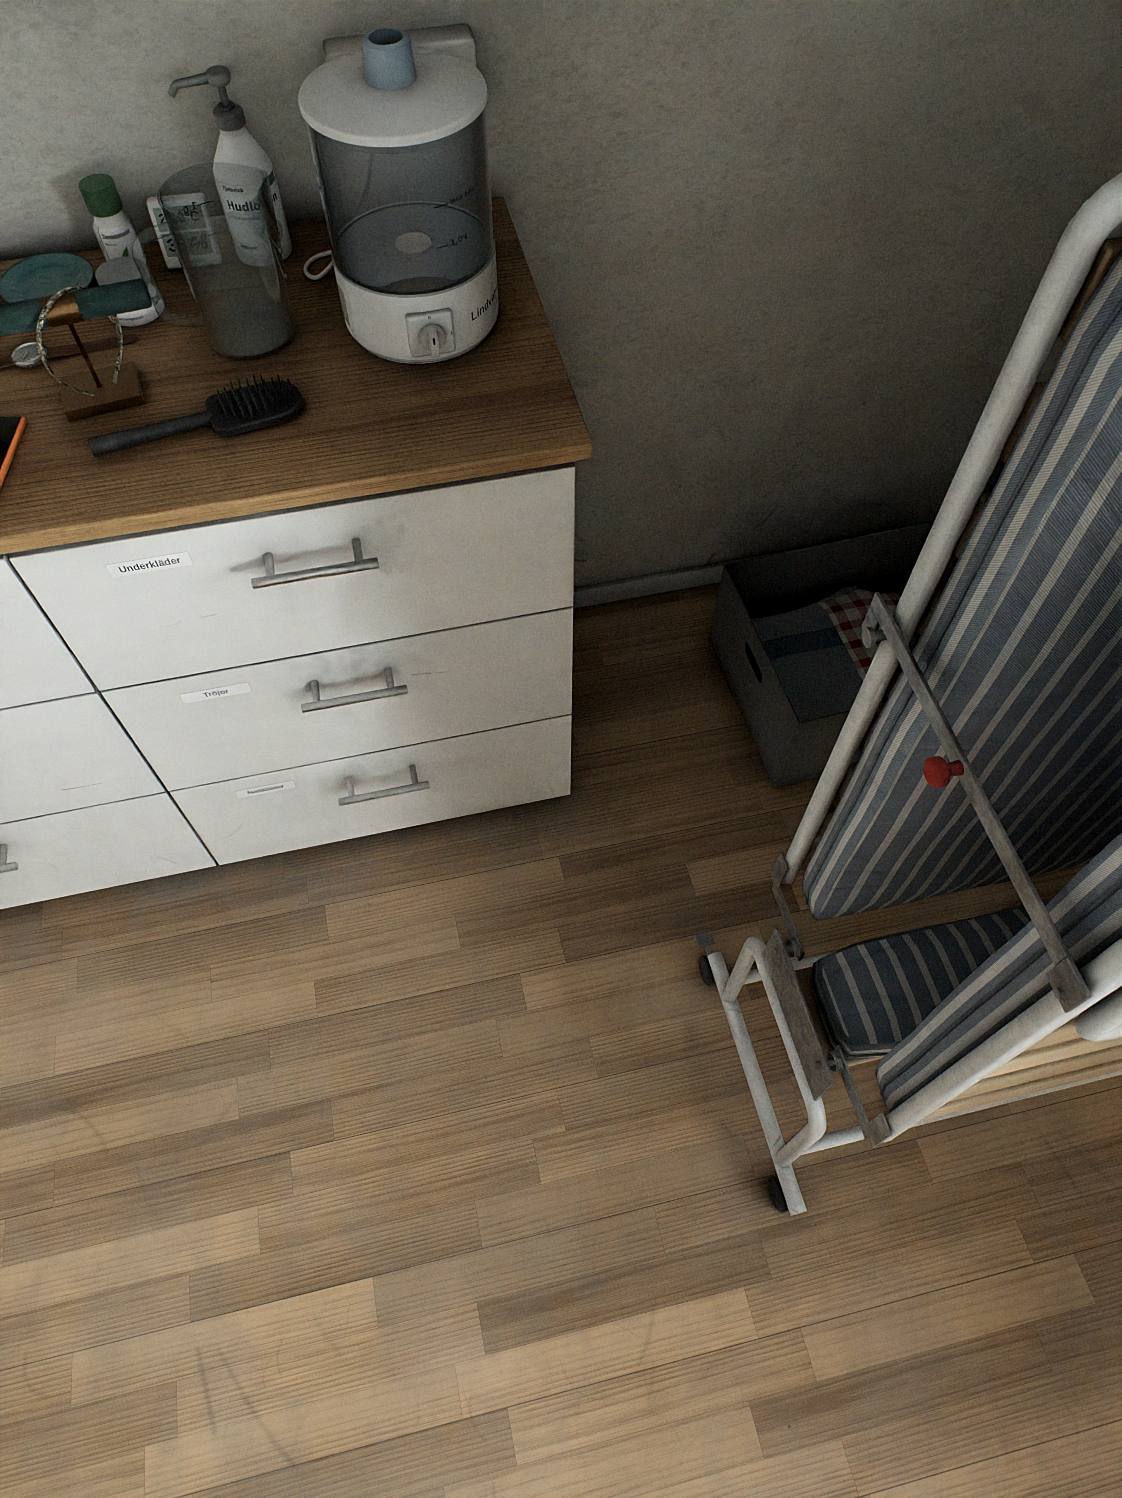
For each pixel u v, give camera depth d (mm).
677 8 1165
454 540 1126
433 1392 1317
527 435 1041
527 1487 1263
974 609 721
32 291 1168
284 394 1054
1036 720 852
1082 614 721
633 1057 1551
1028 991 748
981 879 1194
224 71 1046
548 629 1301
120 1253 1407
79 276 1177
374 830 1646
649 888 1703
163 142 1161
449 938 1657
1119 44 1320
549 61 1182
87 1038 1570
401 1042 1565
